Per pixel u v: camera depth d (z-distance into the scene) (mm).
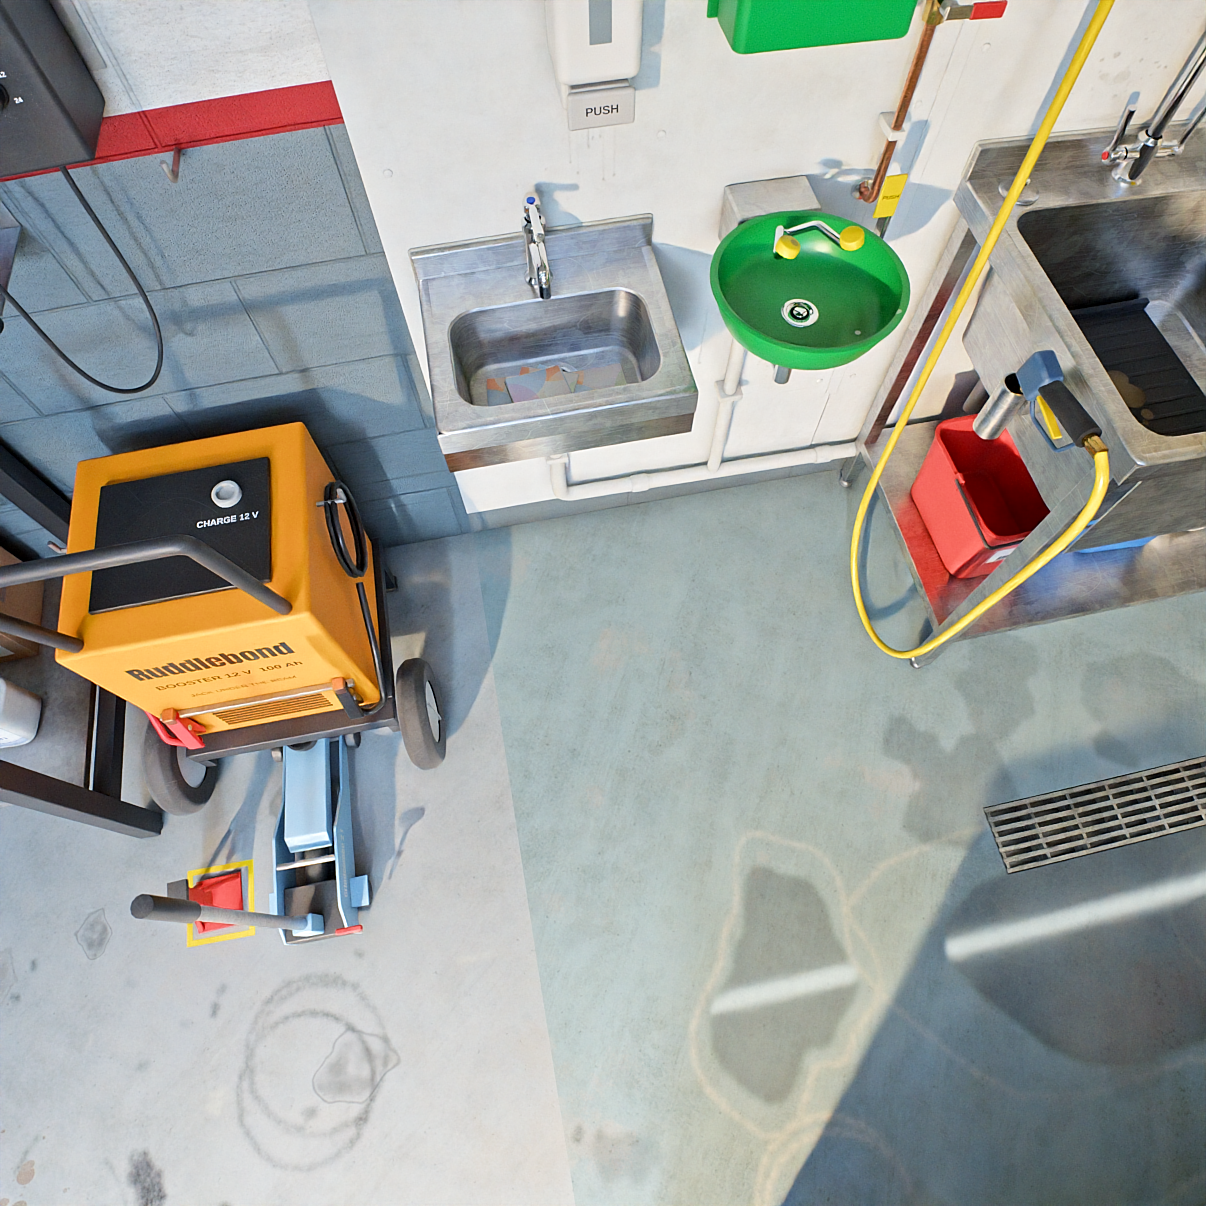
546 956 1610
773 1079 1508
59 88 814
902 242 1407
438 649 1905
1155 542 1780
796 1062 1520
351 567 1430
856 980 1581
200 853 1705
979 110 1183
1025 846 1689
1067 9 1054
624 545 2021
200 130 992
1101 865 1667
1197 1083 1484
